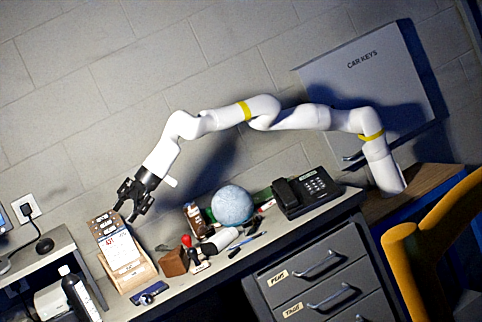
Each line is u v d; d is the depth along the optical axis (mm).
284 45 2867
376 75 2887
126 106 2699
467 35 3113
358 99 2868
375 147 2614
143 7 2699
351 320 2331
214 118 2252
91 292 2557
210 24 2777
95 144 2673
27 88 2590
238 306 2783
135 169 2720
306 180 2465
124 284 2370
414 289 1392
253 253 2210
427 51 3056
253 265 2246
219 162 2813
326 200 2336
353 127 2633
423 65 3053
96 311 2148
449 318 1414
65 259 2630
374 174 2661
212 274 2179
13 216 2595
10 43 2563
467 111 3129
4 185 2581
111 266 2431
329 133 2838
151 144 2734
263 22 2838
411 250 1373
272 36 2853
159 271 2443
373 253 2362
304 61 2894
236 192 2515
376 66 2885
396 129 2924
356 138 2873
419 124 2954
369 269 2341
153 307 2128
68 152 2645
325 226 2309
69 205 2654
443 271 3132
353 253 2321
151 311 2126
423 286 1387
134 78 2703
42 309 2216
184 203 2782
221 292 2768
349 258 2317
